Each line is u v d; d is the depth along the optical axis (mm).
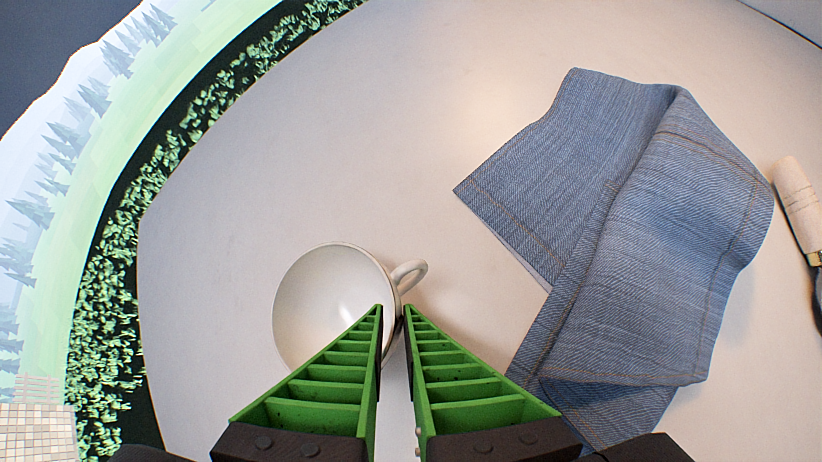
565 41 270
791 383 80
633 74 226
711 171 118
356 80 342
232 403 220
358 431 58
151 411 1349
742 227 102
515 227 205
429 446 55
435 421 70
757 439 79
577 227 190
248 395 218
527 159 222
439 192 239
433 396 81
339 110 325
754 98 164
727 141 120
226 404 221
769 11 176
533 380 163
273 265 265
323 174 289
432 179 246
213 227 325
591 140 205
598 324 142
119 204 3177
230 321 257
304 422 66
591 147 205
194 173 409
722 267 124
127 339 1759
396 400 185
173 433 225
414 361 98
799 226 104
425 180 248
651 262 151
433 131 267
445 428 70
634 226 161
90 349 2108
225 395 225
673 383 115
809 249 95
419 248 225
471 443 54
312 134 323
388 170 264
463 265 210
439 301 205
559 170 211
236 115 431
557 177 209
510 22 310
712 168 118
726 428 96
